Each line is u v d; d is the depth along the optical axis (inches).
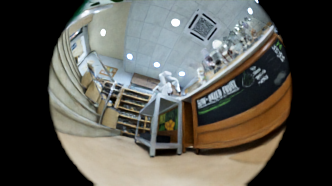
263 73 12.10
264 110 9.79
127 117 85.89
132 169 9.01
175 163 16.79
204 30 70.37
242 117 16.59
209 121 28.54
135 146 35.98
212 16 53.50
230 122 19.95
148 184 4.96
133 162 13.08
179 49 97.33
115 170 5.84
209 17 54.82
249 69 18.04
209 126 27.05
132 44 89.69
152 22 66.89
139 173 8.14
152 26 71.18
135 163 12.80
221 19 52.85
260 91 12.85
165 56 107.82
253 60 16.02
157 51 101.01
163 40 87.20
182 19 63.41
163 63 118.70
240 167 4.25
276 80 6.30
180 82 155.92
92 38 82.25
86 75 39.38
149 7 50.48
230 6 32.03
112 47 114.47
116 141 33.10
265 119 8.45
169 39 85.89
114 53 127.01
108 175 3.15
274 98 6.65
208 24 62.53
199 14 54.50
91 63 102.25
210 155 20.52
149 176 7.81
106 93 85.44
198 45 89.48
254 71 15.90
